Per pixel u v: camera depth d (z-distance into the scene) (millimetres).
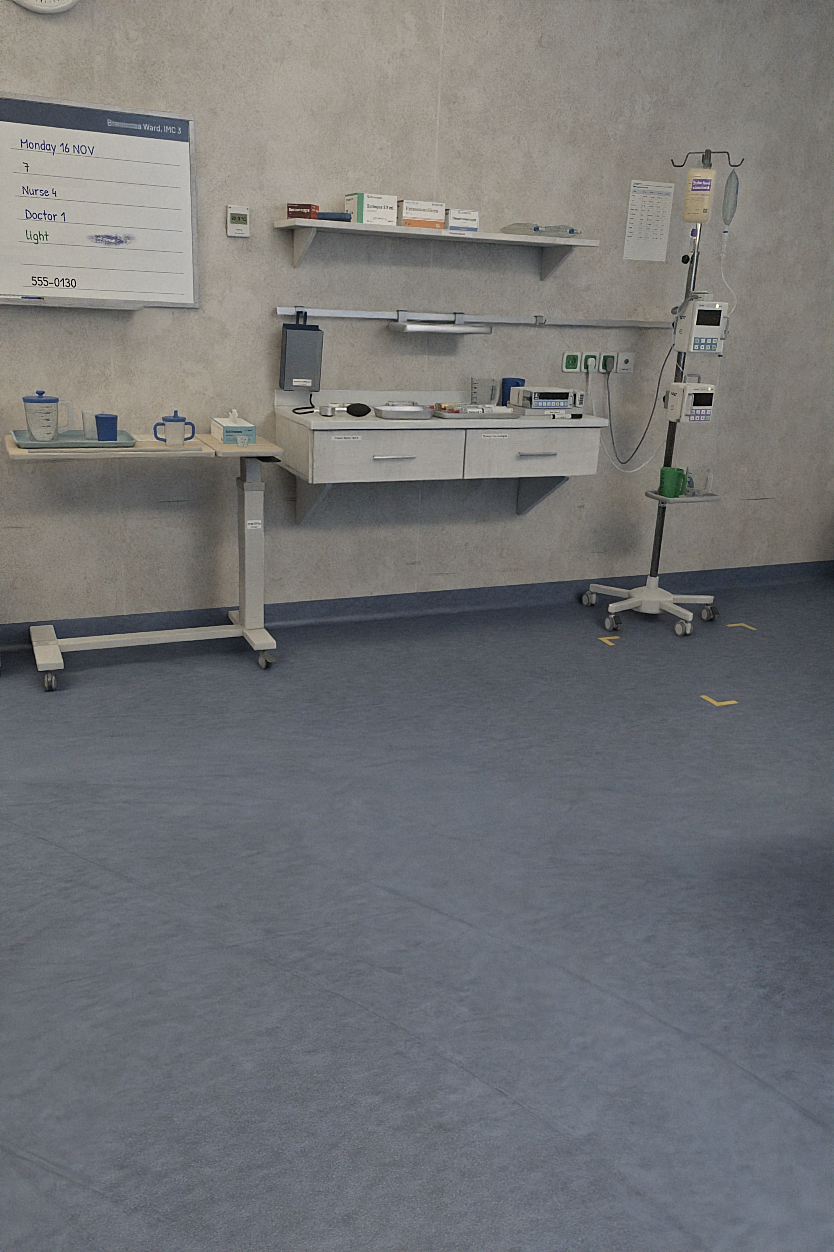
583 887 2385
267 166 3559
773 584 5070
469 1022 1927
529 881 2398
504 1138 1671
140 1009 1923
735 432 4712
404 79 3653
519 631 4188
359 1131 1670
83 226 3381
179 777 2820
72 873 2347
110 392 3582
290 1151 1627
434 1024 1918
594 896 2351
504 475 3804
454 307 3986
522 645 4021
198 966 2049
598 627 4287
